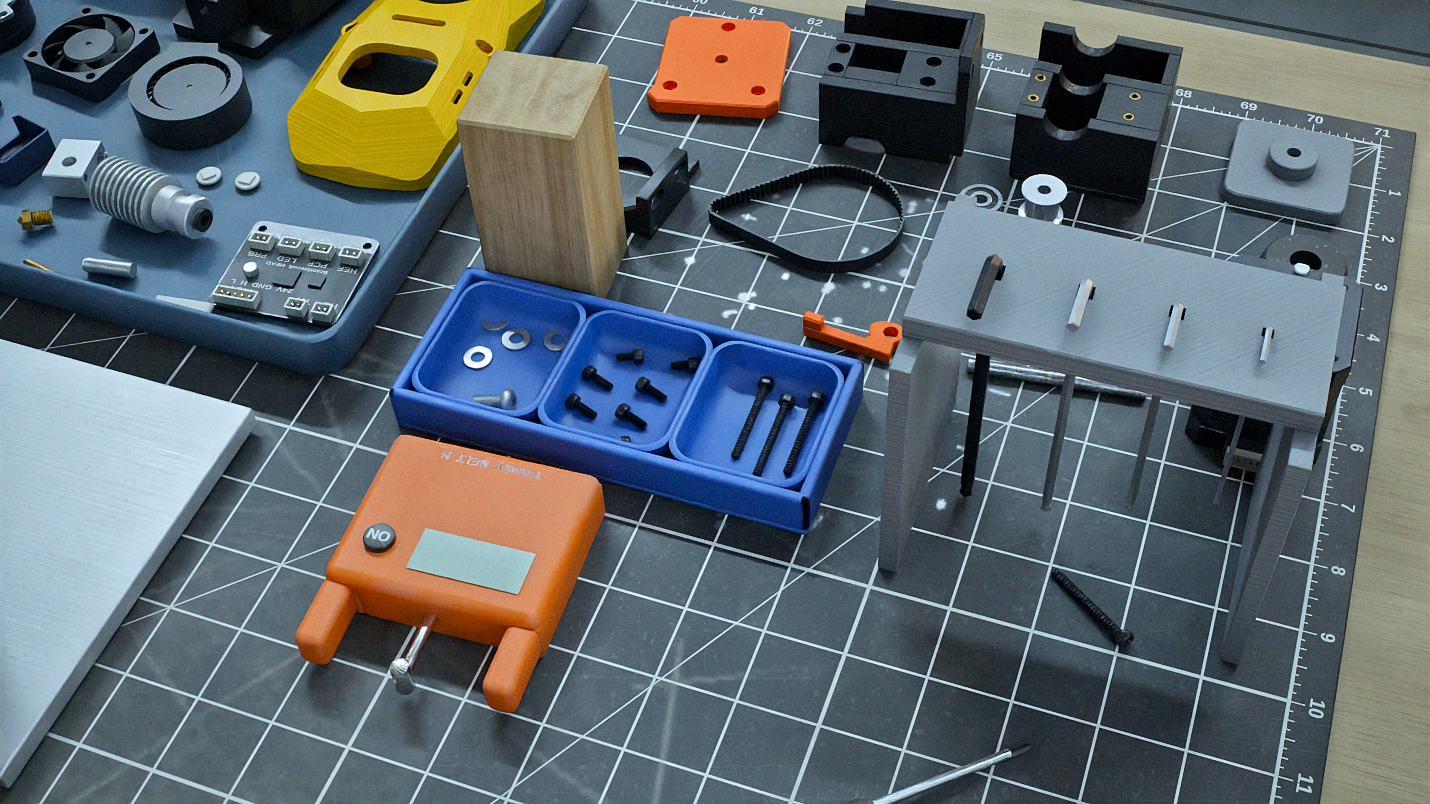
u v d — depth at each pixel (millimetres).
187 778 486
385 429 569
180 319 582
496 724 495
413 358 565
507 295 588
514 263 586
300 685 505
